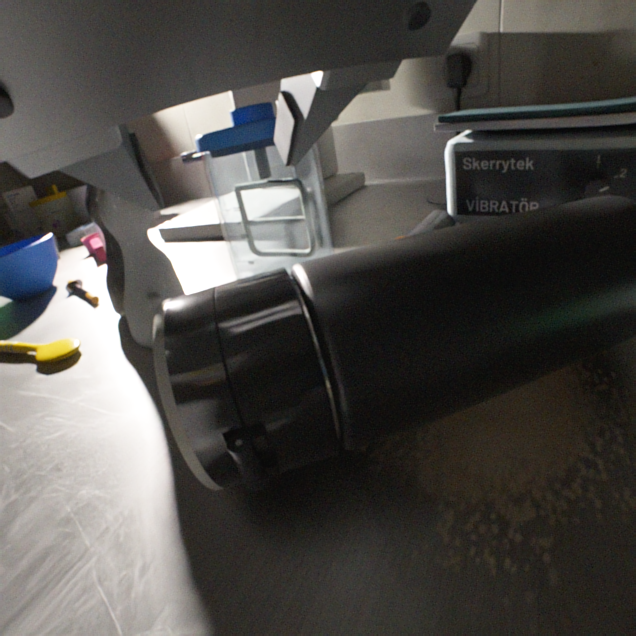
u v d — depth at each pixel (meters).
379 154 0.548
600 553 0.087
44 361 0.231
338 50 0.070
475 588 0.087
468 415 0.141
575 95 0.401
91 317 0.297
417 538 0.103
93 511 0.126
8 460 0.156
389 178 0.563
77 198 0.677
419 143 0.512
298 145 0.132
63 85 0.051
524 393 0.145
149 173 0.114
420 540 0.102
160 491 0.132
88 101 0.056
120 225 0.191
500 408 0.141
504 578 0.087
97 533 0.117
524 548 0.093
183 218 0.483
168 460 0.146
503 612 0.080
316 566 0.100
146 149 0.772
